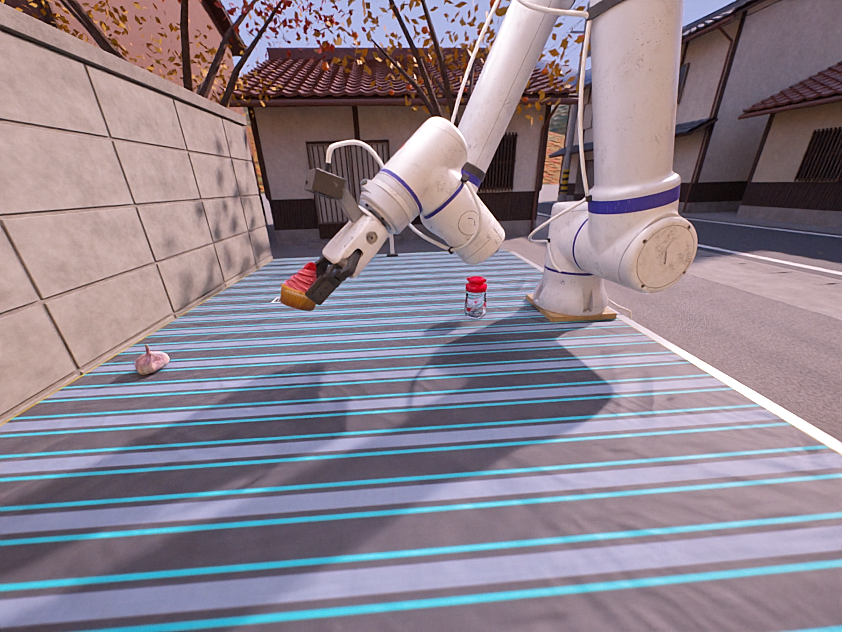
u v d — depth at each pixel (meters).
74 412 0.551
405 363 0.670
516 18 0.582
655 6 0.466
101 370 0.679
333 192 0.463
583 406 0.527
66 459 0.453
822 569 0.301
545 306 0.873
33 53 0.763
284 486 0.403
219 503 0.383
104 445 0.477
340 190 0.467
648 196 0.568
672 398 0.539
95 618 0.283
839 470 0.400
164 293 1.150
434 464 0.427
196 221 1.365
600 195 0.617
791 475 0.396
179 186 1.268
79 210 0.859
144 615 0.284
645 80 0.506
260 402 0.562
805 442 0.443
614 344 0.720
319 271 0.558
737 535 0.332
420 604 0.286
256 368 0.668
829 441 0.447
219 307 1.020
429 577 0.305
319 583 0.303
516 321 0.852
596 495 0.379
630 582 0.296
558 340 0.745
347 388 0.593
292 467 0.430
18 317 0.701
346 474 0.417
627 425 0.484
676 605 0.279
